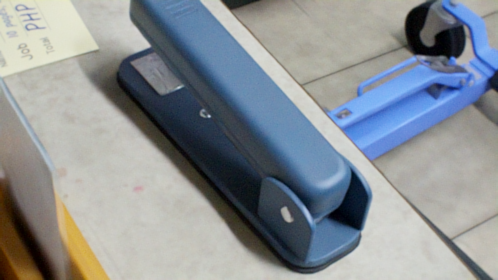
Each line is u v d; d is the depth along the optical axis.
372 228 0.386
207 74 0.373
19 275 0.306
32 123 0.414
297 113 0.366
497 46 1.718
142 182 0.394
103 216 0.380
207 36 0.384
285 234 0.363
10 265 0.310
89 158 0.402
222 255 0.370
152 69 0.432
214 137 0.405
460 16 1.537
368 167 0.410
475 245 1.374
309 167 0.350
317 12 1.745
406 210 0.394
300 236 0.353
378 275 0.369
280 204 0.356
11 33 0.455
